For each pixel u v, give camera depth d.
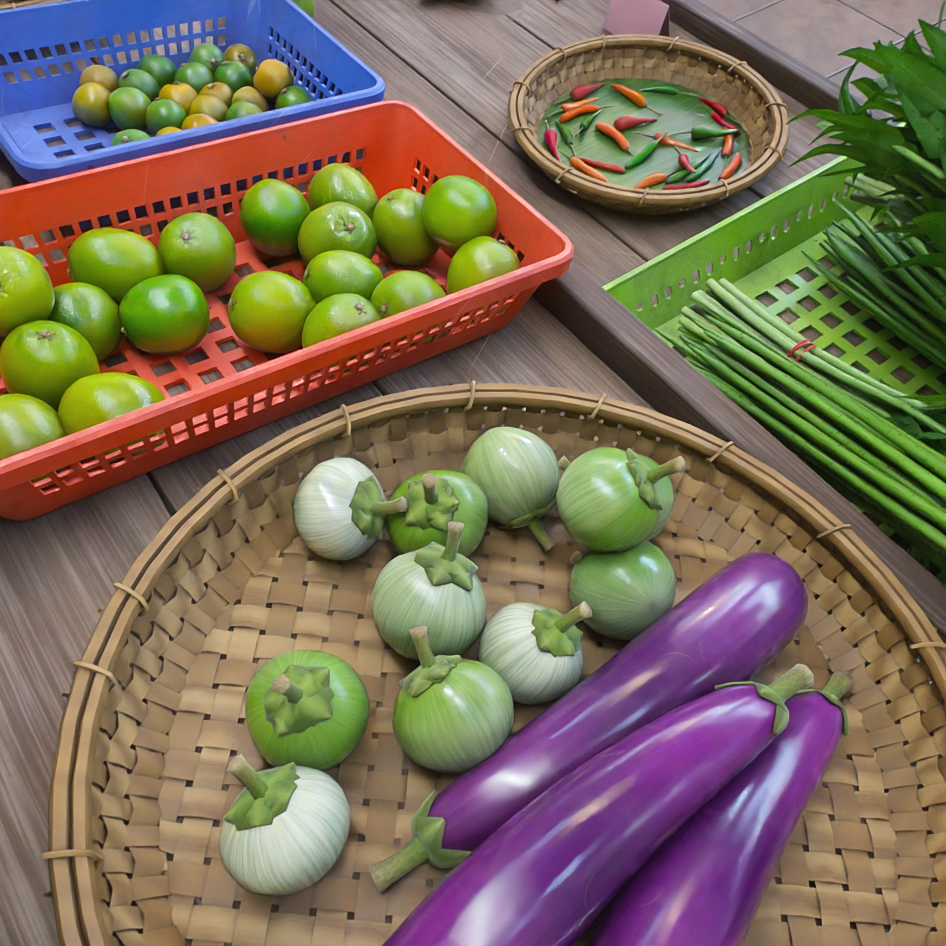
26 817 0.352
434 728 0.351
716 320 0.592
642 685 0.369
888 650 0.457
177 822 0.358
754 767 0.360
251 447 0.486
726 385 0.563
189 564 0.434
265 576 0.433
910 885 0.374
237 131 0.573
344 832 0.335
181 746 0.375
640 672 0.373
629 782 0.325
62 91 0.664
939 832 0.381
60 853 0.305
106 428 0.398
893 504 0.461
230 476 0.419
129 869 0.334
